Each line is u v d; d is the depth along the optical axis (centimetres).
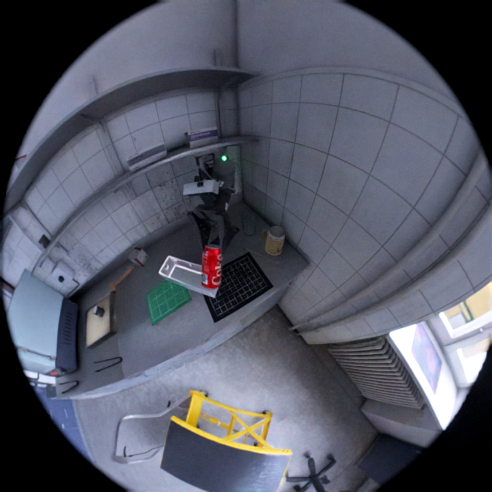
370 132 15.8
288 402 73.7
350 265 40.7
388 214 22.0
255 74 23.6
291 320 118.4
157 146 32.0
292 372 91.6
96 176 26.4
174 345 38.7
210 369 93.6
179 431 26.0
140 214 55.0
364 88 9.2
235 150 65.6
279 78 22.5
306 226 54.0
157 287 52.9
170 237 73.5
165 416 54.8
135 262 56.7
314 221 48.7
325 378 83.2
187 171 58.4
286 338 112.4
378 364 39.9
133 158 28.8
